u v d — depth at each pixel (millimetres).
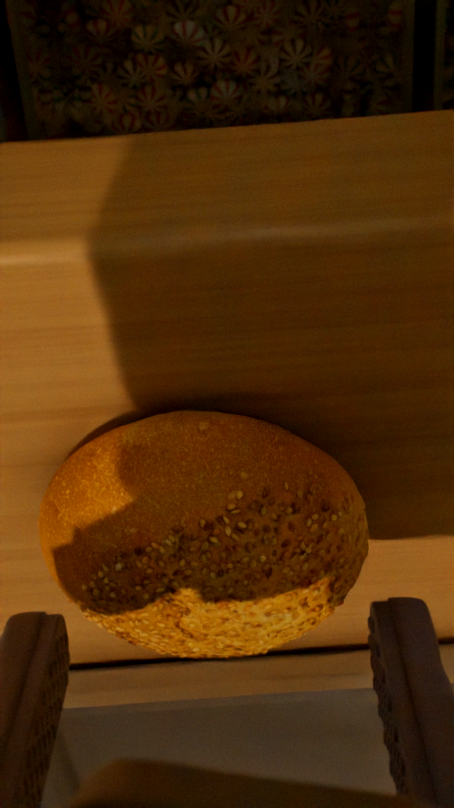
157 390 250
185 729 380
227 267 222
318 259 222
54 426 258
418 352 245
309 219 219
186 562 244
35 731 207
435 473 280
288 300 230
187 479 240
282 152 231
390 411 260
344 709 374
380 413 260
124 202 225
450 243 220
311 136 234
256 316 234
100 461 246
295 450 249
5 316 230
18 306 228
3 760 196
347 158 229
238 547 242
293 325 236
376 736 391
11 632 232
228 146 233
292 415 259
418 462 276
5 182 230
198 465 241
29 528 290
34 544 296
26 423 257
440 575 318
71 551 253
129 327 234
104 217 222
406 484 283
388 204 220
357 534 262
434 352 245
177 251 219
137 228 220
